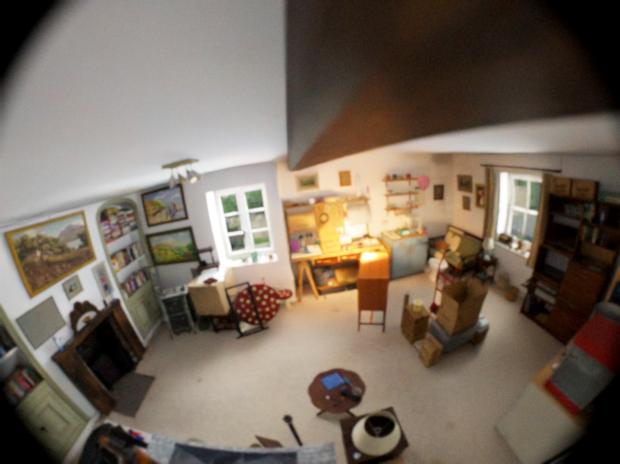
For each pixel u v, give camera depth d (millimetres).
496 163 2796
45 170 374
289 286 3786
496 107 91
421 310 2403
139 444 569
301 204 3878
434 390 1630
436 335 2105
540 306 1803
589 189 1018
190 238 3367
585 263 1092
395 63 65
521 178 2543
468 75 61
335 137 277
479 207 3490
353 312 3351
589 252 1159
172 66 257
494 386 1334
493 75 54
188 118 569
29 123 155
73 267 1531
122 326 2122
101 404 1207
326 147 397
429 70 66
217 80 374
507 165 2539
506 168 2579
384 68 71
